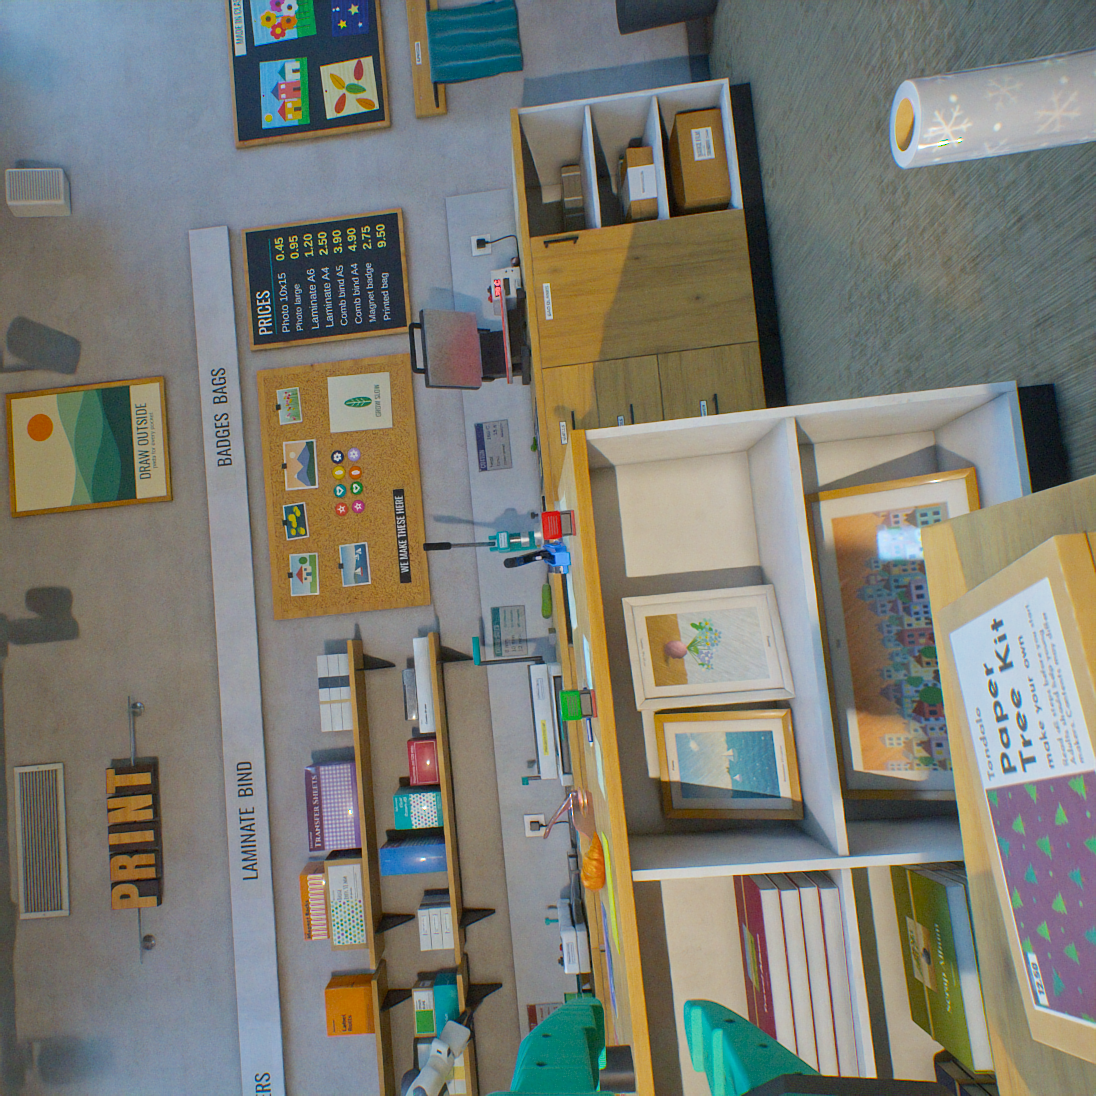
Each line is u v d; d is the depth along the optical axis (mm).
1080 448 1763
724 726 2039
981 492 1922
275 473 4306
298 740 4219
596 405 3549
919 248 2345
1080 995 421
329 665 3999
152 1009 4187
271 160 4451
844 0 2670
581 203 4065
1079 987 421
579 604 2066
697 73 4270
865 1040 1733
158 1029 4178
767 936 1796
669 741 2094
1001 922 597
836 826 1767
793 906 1792
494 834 4101
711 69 4234
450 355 3938
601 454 2021
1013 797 460
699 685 1976
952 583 619
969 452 1957
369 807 4039
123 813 4134
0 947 4277
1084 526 470
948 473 1951
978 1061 1721
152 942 4206
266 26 4483
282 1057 4087
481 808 4115
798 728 1946
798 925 1790
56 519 4414
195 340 4418
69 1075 4200
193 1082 4144
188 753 4263
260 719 4213
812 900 1792
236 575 4277
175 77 4533
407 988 4086
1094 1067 516
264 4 4493
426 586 4197
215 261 4407
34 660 4369
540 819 4063
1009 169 1914
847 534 2064
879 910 2043
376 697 4199
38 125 4583
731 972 2063
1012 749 457
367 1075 4074
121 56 4569
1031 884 451
